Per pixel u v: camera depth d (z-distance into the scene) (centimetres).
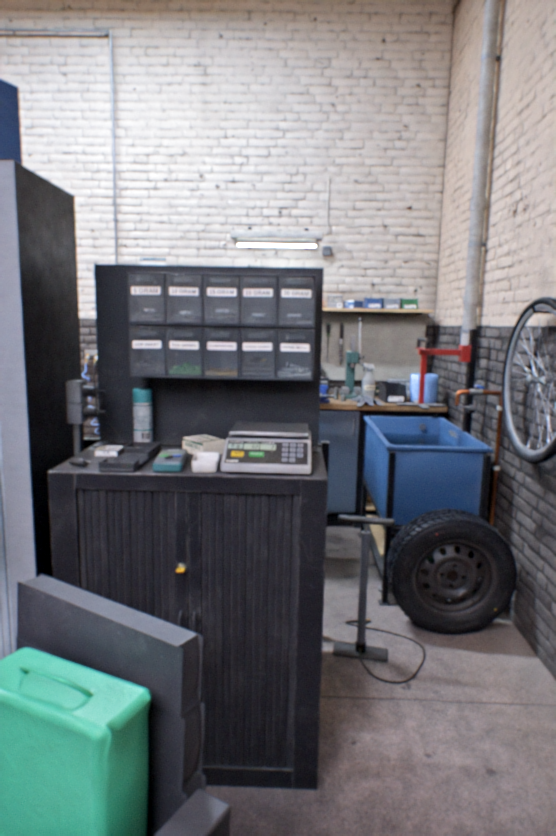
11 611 169.4
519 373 276.0
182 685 93.0
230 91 421.8
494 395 310.9
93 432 466.8
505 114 303.4
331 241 437.4
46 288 168.7
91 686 91.5
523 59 280.5
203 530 163.7
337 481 397.1
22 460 160.4
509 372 266.2
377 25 412.0
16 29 412.0
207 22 414.5
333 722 205.4
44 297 167.5
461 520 254.4
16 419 158.5
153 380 196.7
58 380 178.9
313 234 402.1
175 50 418.4
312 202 433.1
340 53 415.6
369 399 391.1
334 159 427.9
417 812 168.0
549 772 184.2
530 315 243.7
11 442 159.7
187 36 416.4
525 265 271.8
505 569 256.9
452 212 401.5
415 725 204.7
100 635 100.6
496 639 262.5
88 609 103.4
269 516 163.2
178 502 162.1
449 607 266.1
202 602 167.4
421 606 262.4
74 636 103.9
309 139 425.9
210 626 168.6
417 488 286.4
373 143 425.1
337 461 394.7
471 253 327.7
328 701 216.9
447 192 416.7
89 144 430.4
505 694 223.1
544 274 250.7
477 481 285.0
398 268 439.5
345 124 423.5
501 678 233.3
